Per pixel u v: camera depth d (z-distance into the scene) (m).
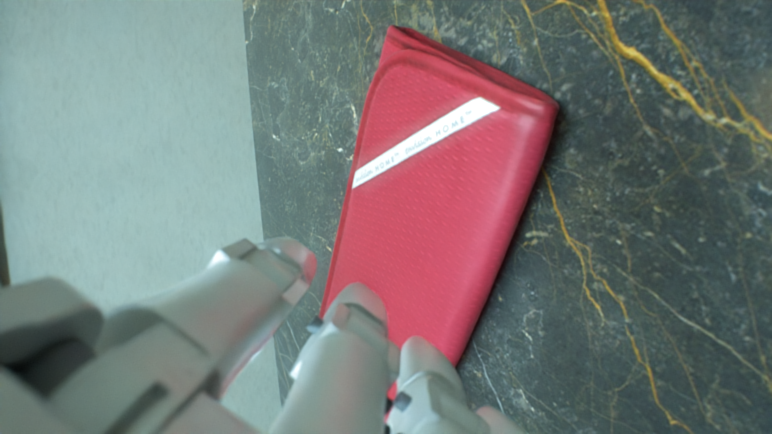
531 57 0.228
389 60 0.273
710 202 0.164
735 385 0.160
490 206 0.223
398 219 0.283
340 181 0.415
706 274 0.168
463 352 0.296
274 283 0.071
